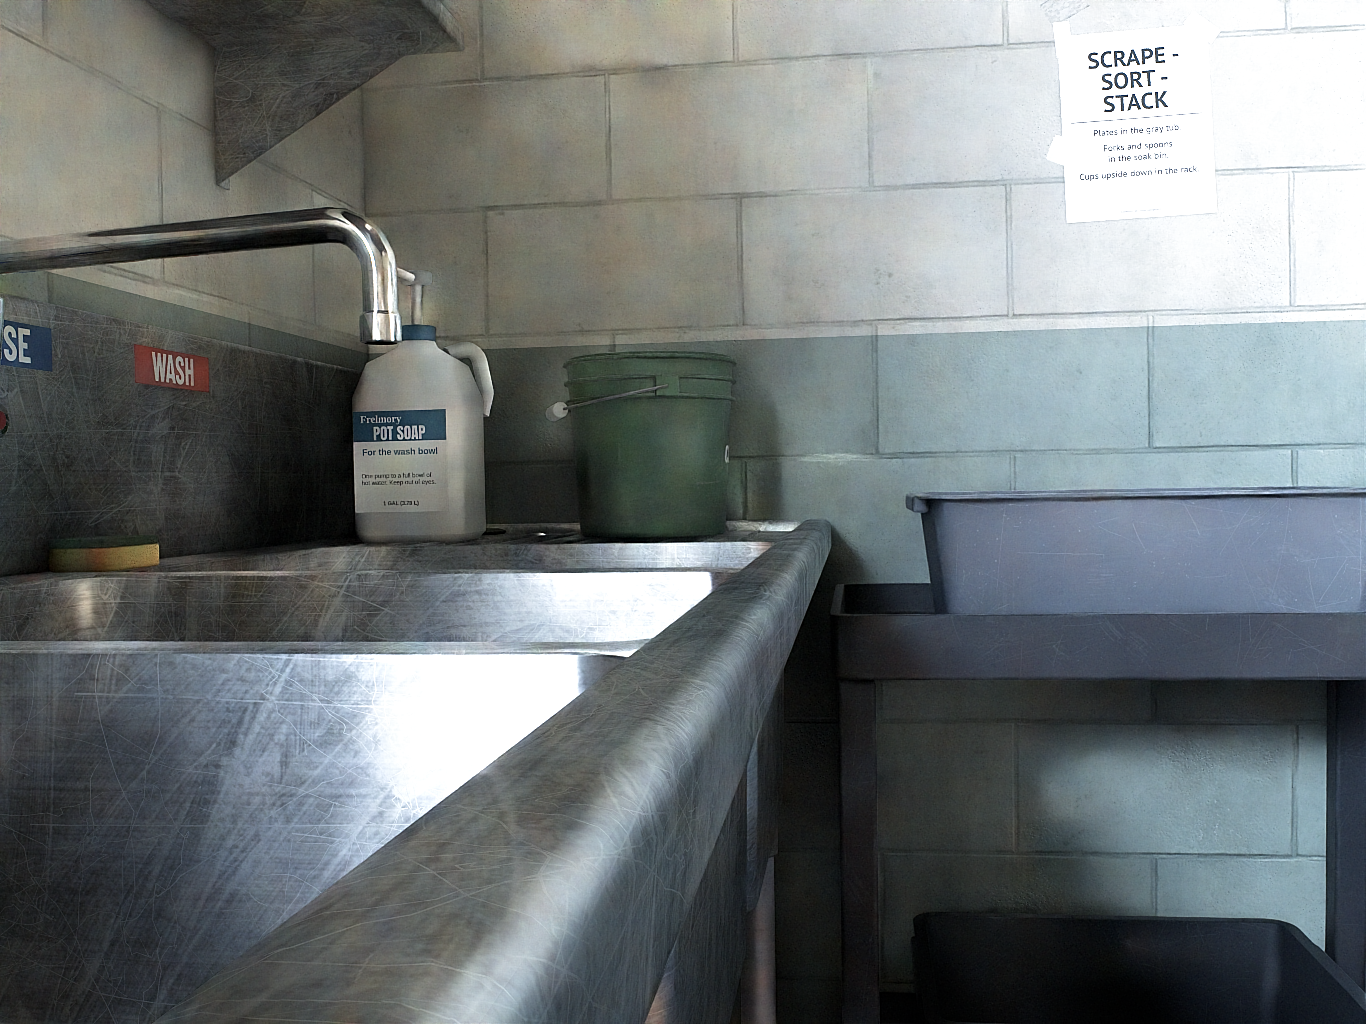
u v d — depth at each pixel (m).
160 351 1.324
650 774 0.263
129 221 1.347
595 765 0.258
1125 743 1.860
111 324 1.236
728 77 1.915
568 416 1.967
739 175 1.917
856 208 1.893
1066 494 1.408
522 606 1.032
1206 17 1.812
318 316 1.826
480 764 0.536
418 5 1.407
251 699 0.551
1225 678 1.366
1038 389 1.863
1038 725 1.878
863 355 1.899
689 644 0.449
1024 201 1.857
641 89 1.935
